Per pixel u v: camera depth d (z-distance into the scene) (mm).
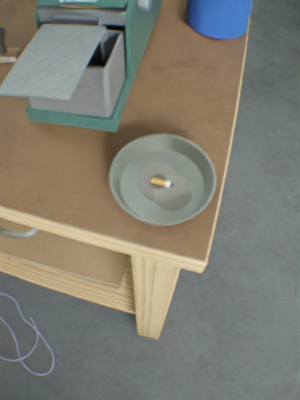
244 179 1453
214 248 1315
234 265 1286
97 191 433
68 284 967
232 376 1102
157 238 408
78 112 445
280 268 1282
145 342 1156
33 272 979
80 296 954
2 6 641
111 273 961
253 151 1520
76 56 357
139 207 421
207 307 1215
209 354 1139
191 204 424
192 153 446
